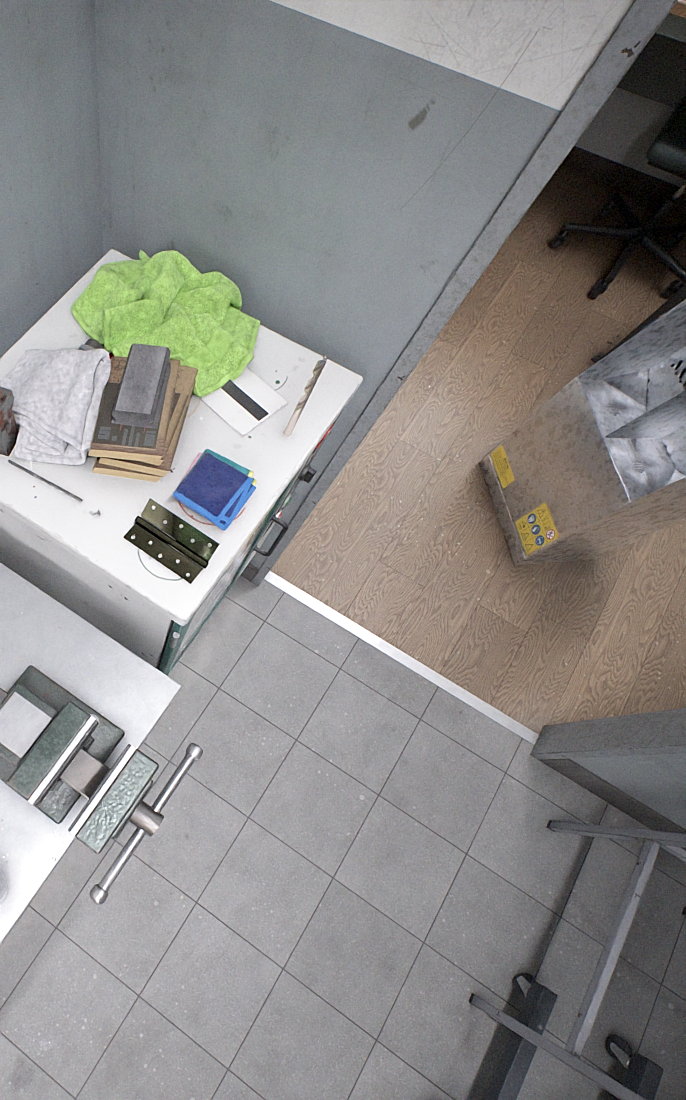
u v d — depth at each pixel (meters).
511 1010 1.385
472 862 1.497
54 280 0.947
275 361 0.831
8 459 0.775
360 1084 1.335
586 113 0.513
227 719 1.626
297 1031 1.371
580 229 2.145
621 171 2.329
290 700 1.644
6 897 0.664
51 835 0.687
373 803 1.550
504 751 1.594
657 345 1.412
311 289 0.830
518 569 1.783
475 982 1.405
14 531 0.851
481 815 1.536
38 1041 1.366
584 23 0.477
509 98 0.541
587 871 1.489
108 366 0.739
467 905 1.463
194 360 0.816
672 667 1.675
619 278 2.199
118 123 0.800
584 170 2.393
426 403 2.000
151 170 0.829
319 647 1.698
